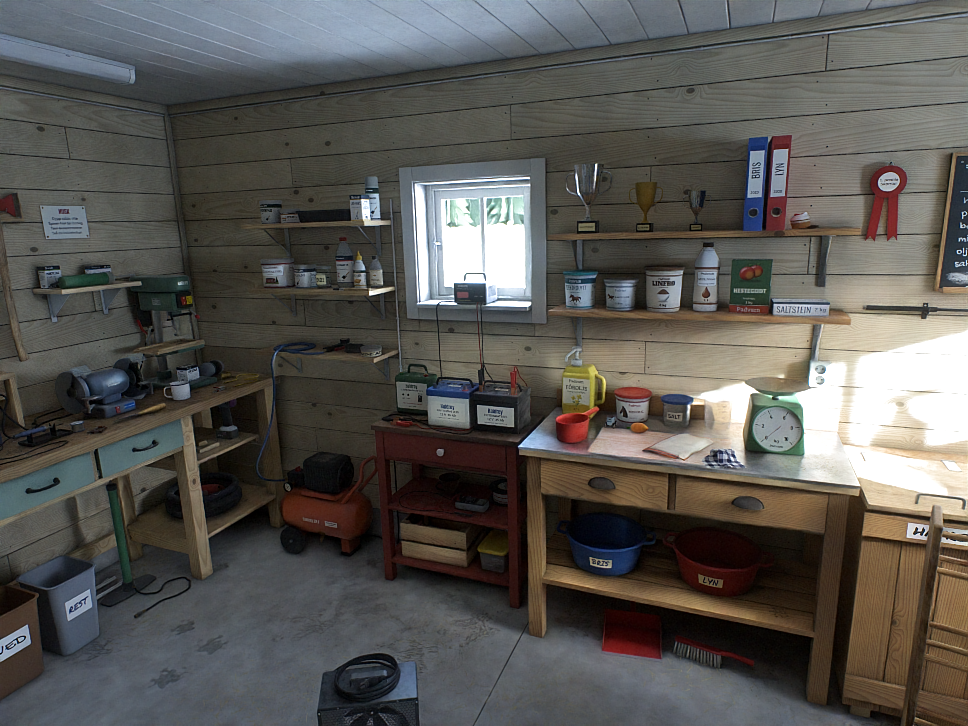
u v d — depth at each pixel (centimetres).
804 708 216.2
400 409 300.0
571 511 291.3
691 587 240.7
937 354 226.8
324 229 316.4
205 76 276.4
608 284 250.3
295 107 307.4
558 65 255.3
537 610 254.2
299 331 336.8
